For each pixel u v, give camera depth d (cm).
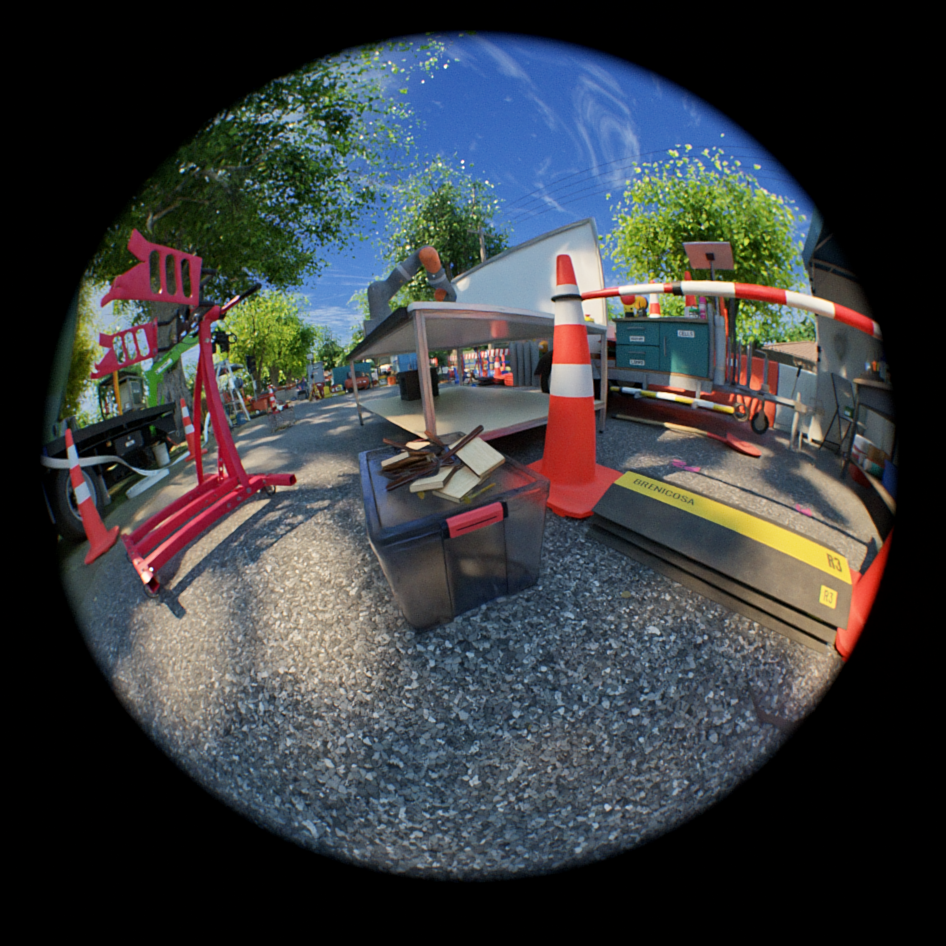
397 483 47.3
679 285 40.0
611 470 98.3
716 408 114.0
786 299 16.1
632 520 57.2
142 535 47.0
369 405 217.5
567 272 66.5
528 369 261.9
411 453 48.0
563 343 75.5
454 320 102.6
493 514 39.9
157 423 180.8
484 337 192.1
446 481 45.9
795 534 26.2
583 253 124.5
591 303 137.2
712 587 37.8
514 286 186.2
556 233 132.0
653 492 62.0
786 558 23.1
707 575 38.3
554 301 75.9
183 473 161.0
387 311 146.6
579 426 81.2
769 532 32.2
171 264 242.5
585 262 126.8
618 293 56.7
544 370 231.2
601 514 63.3
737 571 31.2
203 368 77.7
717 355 109.9
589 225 109.8
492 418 122.3
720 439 119.5
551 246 141.1
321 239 639.4
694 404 123.3
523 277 174.7
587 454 84.4
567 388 78.8
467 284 235.7
